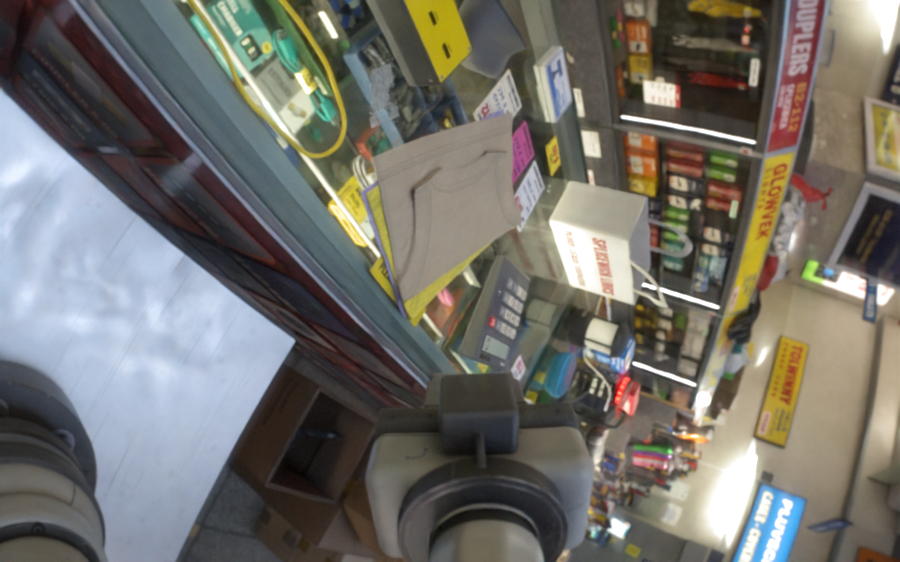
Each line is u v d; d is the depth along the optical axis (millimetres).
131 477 364
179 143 266
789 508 5607
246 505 1497
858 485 5428
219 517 1392
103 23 167
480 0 357
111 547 349
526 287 705
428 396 243
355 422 1292
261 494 1293
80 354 297
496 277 616
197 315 397
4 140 193
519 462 171
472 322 616
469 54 381
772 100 1345
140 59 193
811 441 5997
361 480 1260
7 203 211
